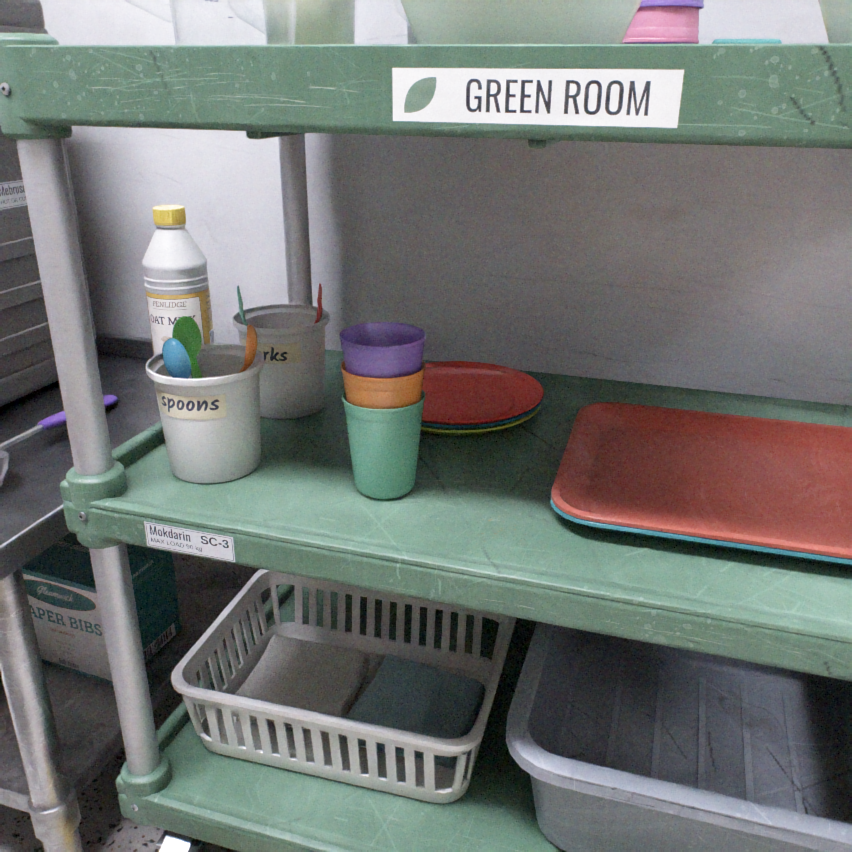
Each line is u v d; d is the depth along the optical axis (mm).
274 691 958
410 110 501
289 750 902
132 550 1081
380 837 805
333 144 1058
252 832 810
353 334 706
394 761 823
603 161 968
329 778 866
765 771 880
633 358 1046
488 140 998
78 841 914
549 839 794
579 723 943
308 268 1050
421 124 503
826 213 919
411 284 1098
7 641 785
